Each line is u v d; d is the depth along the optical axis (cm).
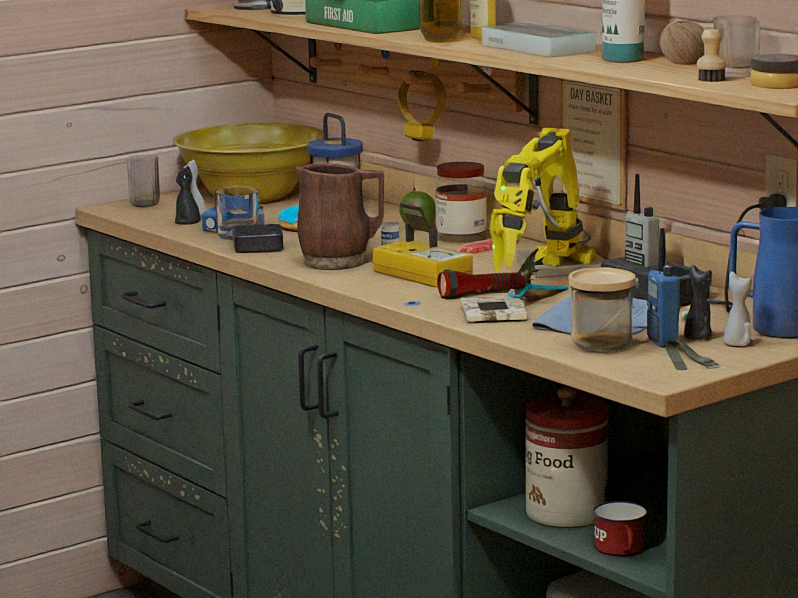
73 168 425.9
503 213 339.1
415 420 349.0
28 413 430.4
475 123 400.2
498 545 351.2
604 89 367.9
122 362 427.3
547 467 334.3
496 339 325.0
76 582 445.9
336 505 371.6
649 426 369.1
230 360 391.7
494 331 329.5
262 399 386.4
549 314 332.6
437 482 346.0
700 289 321.0
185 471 413.1
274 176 421.1
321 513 376.0
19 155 417.3
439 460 344.4
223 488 402.3
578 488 334.3
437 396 341.7
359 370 359.5
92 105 425.9
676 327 318.0
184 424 411.3
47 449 435.0
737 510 312.6
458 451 342.6
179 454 414.1
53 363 431.9
